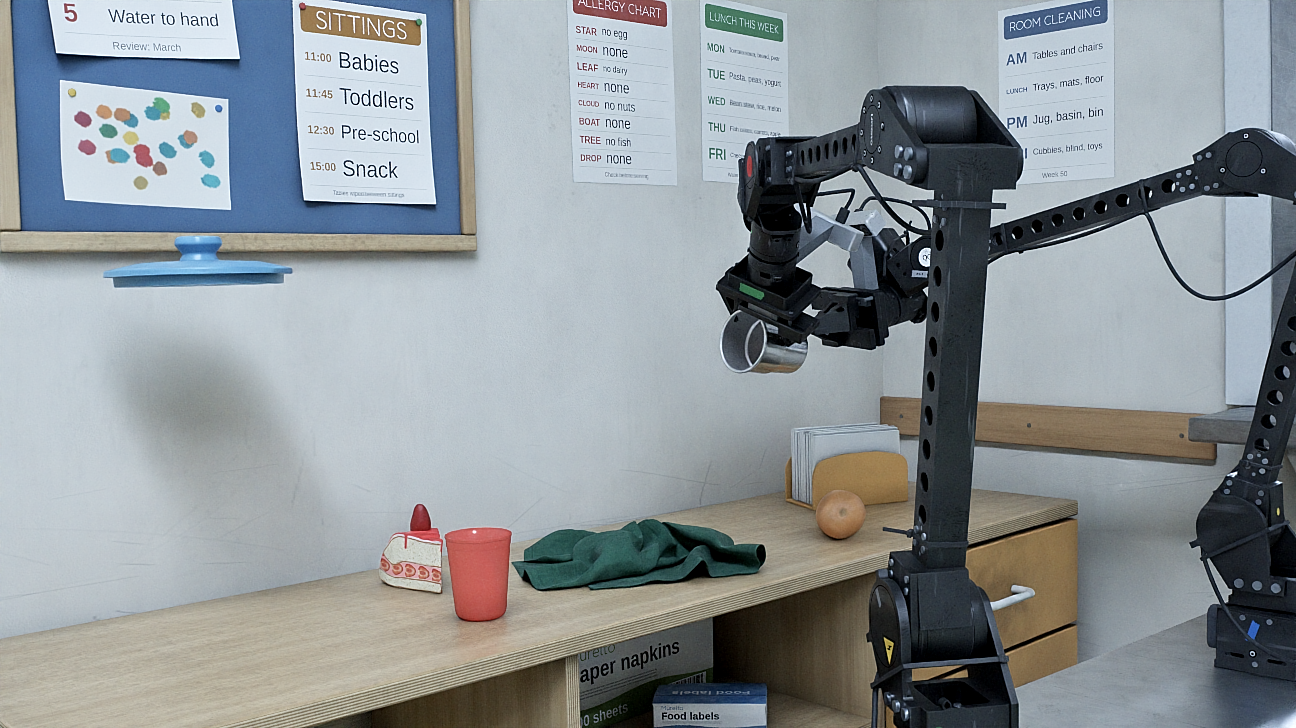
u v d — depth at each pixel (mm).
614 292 1876
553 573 1485
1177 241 1894
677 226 1960
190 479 1444
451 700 1449
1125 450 1961
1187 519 1908
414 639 1261
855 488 1952
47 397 1334
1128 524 1981
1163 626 1947
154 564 1418
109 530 1383
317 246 1524
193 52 1416
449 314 1679
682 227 1967
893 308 1597
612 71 1859
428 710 1490
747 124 2059
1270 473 1308
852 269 1612
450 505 1689
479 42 1699
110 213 1362
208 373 1456
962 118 949
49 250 1313
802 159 1342
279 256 1512
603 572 1474
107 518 1381
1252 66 1779
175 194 1408
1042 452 2089
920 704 940
